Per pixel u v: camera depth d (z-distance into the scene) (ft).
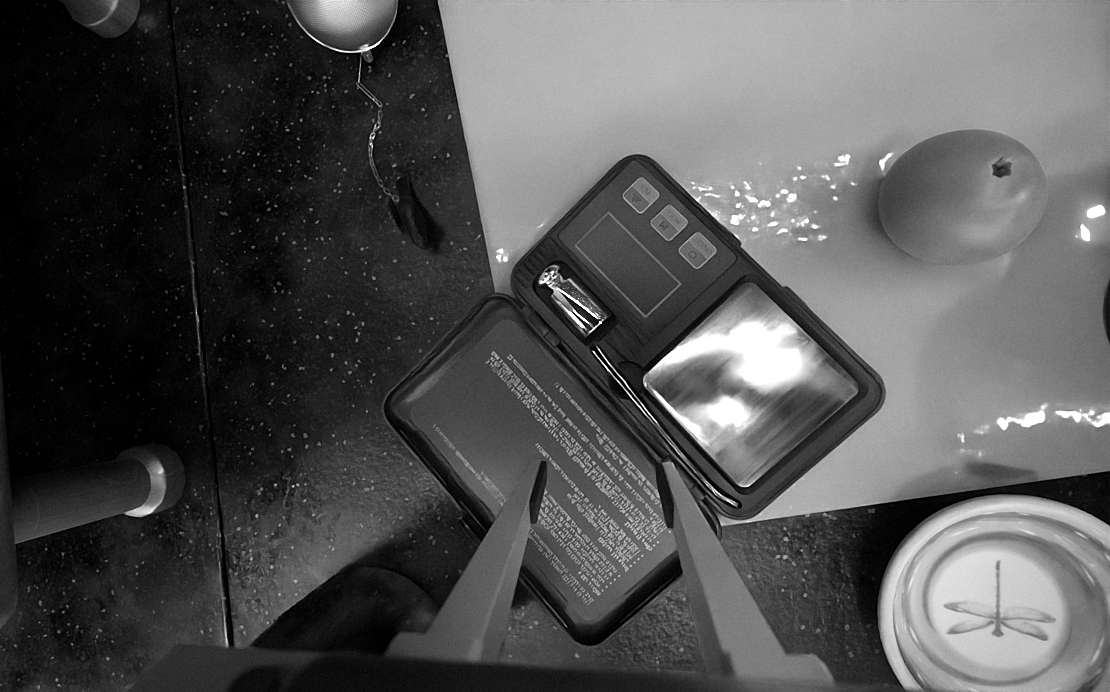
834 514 0.754
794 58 0.779
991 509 0.654
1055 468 0.705
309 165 0.925
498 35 0.866
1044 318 0.712
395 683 0.178
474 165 0.868
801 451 0.734
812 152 0.771
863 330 0.753
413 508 0.873
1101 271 0.701
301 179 0.927
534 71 0.853
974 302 0.728
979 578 0.694
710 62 0.802
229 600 0.942
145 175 0.989
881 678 0.738
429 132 0.885
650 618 0.798
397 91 0.897
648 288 0.780
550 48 0.849
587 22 0.839
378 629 0.736
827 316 0.762
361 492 0.891
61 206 1.023
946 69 0.741
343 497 0.897
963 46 0.738
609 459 0.811
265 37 0.948
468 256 0.866
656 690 0.174
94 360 1.000
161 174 0.982
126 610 0.972
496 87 0.864
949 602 0.700
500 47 0.865
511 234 0.853
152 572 0.964
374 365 0.892
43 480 0.766
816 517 0.758
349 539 0.893
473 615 0.337
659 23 0.817
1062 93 0.714
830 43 0.771
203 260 0.960
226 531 0.937
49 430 1.015
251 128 0.949
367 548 0.886
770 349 0.736
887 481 0.742
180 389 0.963
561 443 0.825
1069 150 0.711
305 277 0.921
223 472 0.941
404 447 0.879
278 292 0.930
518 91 0.857
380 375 0.890
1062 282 0.709
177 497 0.949
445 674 0.183
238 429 0.938
